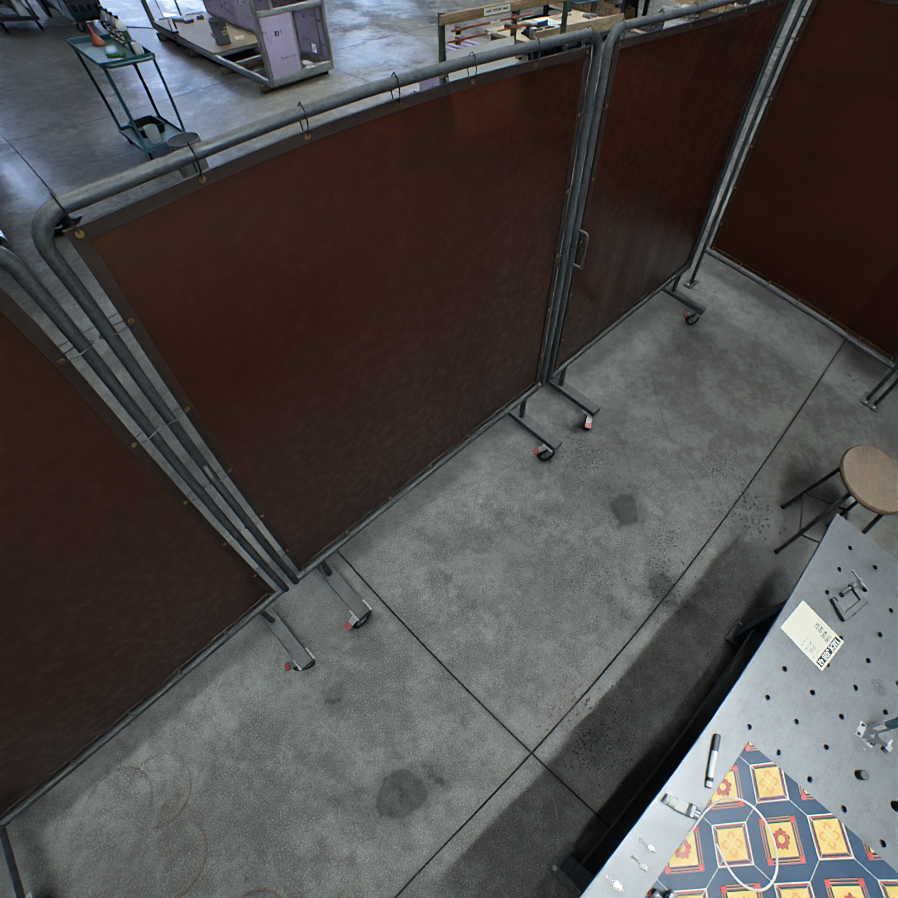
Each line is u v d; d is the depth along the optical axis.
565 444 2.731
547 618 2.222
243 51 6.418
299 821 1.721
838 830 1.077
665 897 0.992
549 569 2.348
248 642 2.089
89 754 1.539
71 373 0.833
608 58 1.334
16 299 3.283
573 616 2.230
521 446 2.713
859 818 1.092
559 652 2.141
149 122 4.680
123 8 7.468
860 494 1.900
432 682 2.051
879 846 1.063
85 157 4.529
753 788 1.128
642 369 3.057
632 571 2.355
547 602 2.262
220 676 1.998
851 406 2.996
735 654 2.144
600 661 2.123
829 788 1.128
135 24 7.035
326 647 2.104
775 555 2.416
